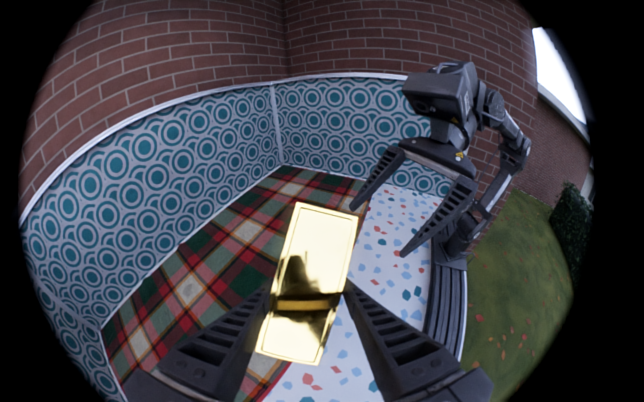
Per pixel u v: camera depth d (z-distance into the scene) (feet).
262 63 2.438
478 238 2.613
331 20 1.974
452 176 0.446
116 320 0.654
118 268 0.982
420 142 0.561
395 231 1.832
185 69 1.378
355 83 2.022
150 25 0.587
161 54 0.981
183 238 1.929
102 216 0.830
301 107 2.693
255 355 0.860
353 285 0.347
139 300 1.038
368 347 0.166
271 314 0.293
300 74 3.026
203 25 1.195
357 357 0.811
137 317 0.847
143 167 1.265
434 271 1.200
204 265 1.606
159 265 1.533
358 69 2.430
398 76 1.610
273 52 2.529
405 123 1.984
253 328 0.203
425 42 1.472
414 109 0.485
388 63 2.087
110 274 0.853
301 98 2.588
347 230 0.368
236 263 1.646
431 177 2.167
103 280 0.732
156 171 1.432
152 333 0.774
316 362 0.253
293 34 2.465
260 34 2.075
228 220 2.244
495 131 1.498
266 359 0.838
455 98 0.275
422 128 1.878
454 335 0.617
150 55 0.862
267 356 0.861
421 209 2.078
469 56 1.121
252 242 1.894
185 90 1.523
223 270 1.565
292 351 0.259
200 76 1.615
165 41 0.915
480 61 1.026
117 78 0.641
